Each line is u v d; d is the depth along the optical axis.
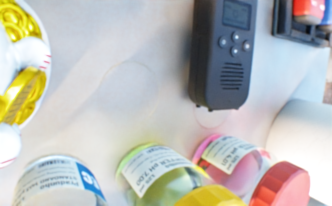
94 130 0.156
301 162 0.219
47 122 0.139
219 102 0.163
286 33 0.217
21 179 0.118
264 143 0.257
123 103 0.163
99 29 0.144
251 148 0.171
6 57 0.068
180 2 0.169
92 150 0.158
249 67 0.171
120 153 0.169
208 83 0.155
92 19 0.140
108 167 0.166
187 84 0.187
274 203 0.129
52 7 0.127
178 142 0.194
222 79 0.162
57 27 0.131
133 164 0.152
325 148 0.200
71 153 0.150
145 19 0.158
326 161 0.196
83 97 0.148
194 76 0.166
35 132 0.136
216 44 0.151
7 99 0.067
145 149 0.162
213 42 0.149
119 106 0.162
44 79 0.122
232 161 0.166
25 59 0.087
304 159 0.216
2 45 0.067
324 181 0.198
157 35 0.165
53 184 0.104
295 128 0.233
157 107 0.177
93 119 0.154
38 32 0.114
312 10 0.207
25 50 0.086
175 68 0.178
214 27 0.147
